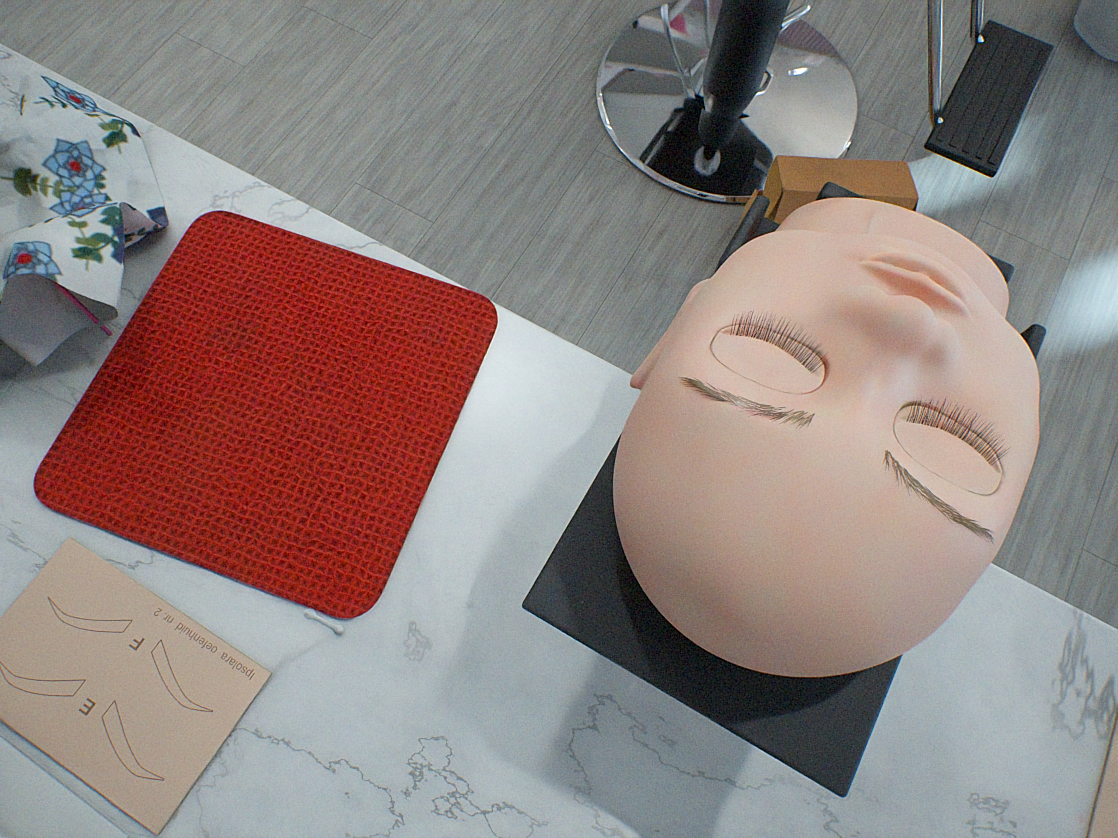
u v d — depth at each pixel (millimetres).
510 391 520
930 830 432
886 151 1725
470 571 477
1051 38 1855
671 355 320
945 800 438
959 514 276
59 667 450
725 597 288
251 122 1715
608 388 523
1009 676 462
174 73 1759
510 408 516
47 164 539
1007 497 293
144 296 537
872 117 1758
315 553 476
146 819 423
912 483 274
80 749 434
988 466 294
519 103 1750
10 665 449
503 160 1694
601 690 454
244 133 1704
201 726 440
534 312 1562
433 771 437
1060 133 1754
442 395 515
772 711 343
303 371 519
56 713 441
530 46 1811
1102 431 1498
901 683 460
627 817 431
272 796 431
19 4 1821
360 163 1682
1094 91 1800
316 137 1704
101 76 1751
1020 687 460
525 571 478
